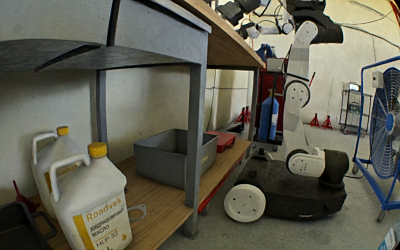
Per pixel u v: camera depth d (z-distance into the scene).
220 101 2.646
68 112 0.786
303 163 0.824
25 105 0.560
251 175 0.860
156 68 1.346
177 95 1.656
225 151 1.346
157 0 0.297
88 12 0.206
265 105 1.817
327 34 0.687
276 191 0.805
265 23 3.610
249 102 4.154
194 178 0.657
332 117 3.290
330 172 0.780
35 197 0.552
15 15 0.101
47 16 0.150
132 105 1.194
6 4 0.073
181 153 1.247
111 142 1.074
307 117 3.580
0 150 0.442
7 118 0.476
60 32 0.178
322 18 0.668
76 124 0.839
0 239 0.202
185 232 0.732
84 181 0.355
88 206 0.331
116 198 0.412
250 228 0.776
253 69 1.520
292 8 0.746
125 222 0.447
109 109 1.028
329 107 3.294
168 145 1.187
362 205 0.762
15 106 0.510
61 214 0.293
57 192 0.310
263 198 0.774
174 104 1.636
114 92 1.041
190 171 0.659
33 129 0.614
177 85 1.631
